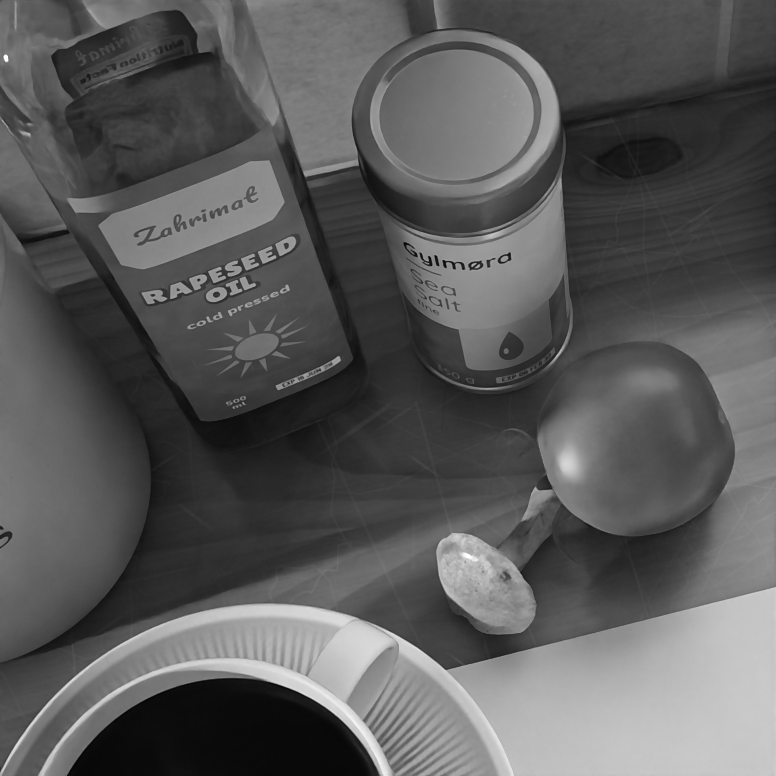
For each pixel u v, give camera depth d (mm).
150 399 559
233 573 540
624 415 491
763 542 550
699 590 544
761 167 596
